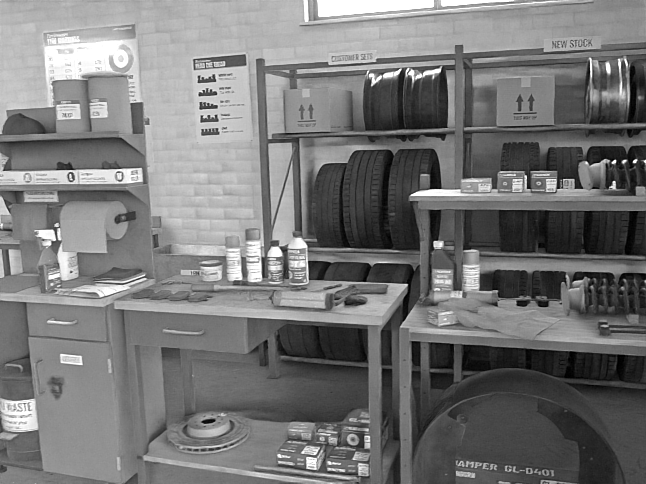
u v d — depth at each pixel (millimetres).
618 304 2245
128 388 2798
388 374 4172
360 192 3768
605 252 3534
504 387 2283
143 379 2907
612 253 3533
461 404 3671
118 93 2726
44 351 2774
